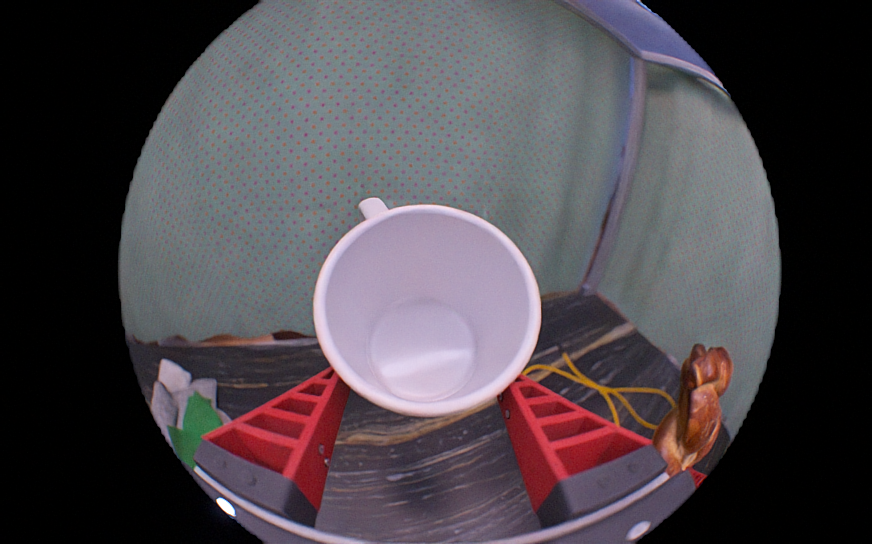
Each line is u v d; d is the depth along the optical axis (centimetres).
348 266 10.6
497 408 42.0
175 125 19.2
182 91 15.2
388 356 16.7
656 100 46.0
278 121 30.1
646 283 61.8
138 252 23.5
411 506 25.1
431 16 29.6
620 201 63.3
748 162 21.9
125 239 17.4
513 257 10.4
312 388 8.4
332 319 9.3
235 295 40.6
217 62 17.1
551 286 76.1
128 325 23.0
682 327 50.9
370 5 24.5
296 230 39.4
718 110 25.8
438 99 39.2
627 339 60.2
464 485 29.0
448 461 32.5
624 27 112.6
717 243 39.5
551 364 52.1
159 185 22.2
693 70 24.3
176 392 23.3
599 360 53.3
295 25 21.2
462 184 48.0
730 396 29.4
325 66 28.2
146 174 17.8
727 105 20.2
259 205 36.5
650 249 59.8
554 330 62.1
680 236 49.4
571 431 7.2
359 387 7.3
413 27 30.4
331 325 8.9
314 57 26.3
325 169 37.4
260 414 6.0
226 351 40.7
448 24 31.3
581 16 31.9
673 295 53.0
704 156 37.1
